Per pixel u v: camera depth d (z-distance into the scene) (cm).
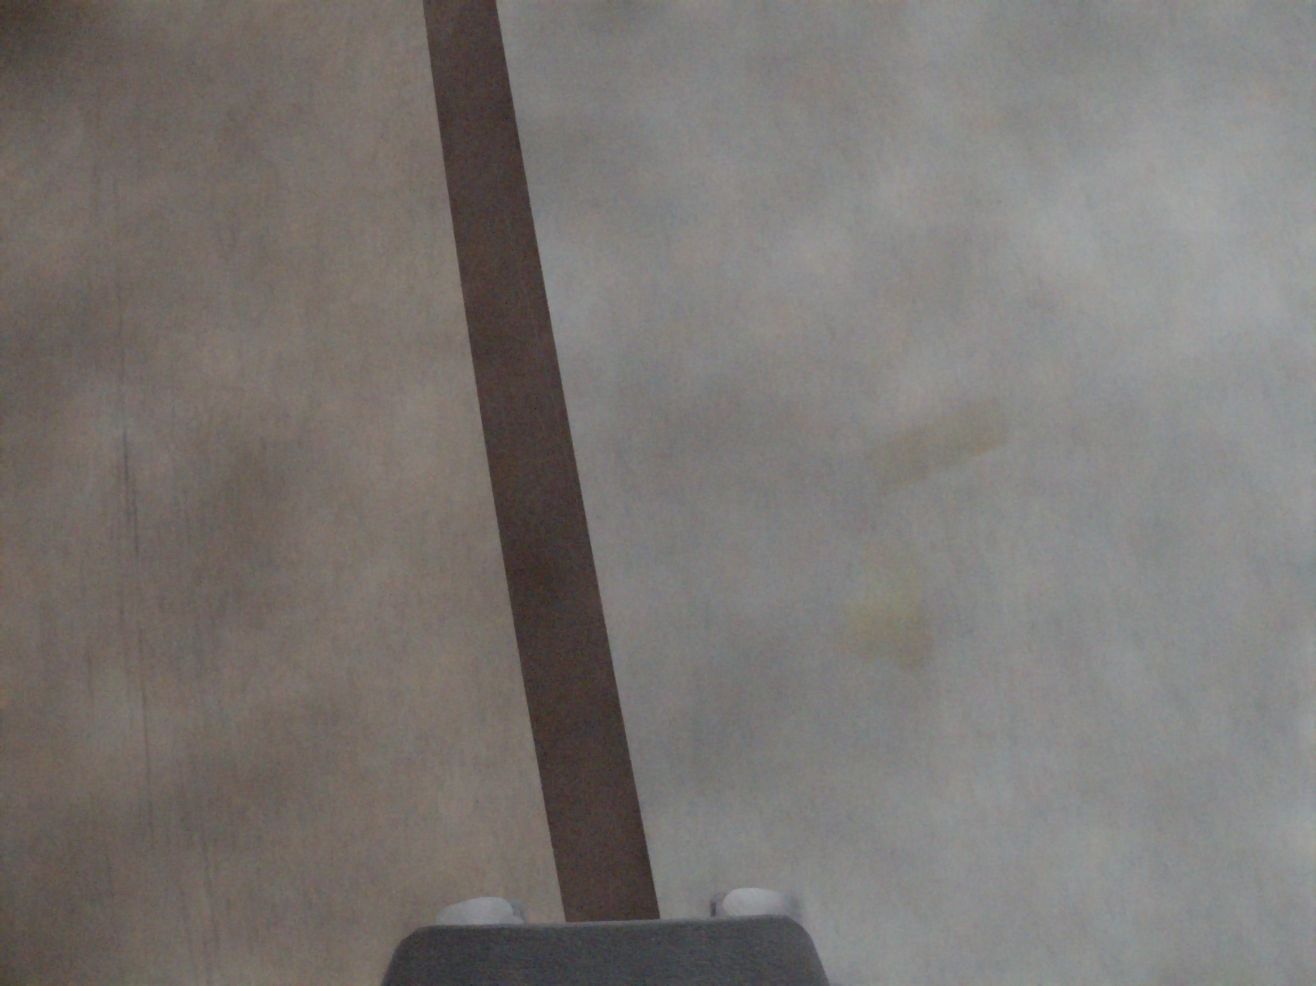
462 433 49.2
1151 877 36.9
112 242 59.2
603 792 44.1
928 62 45.3
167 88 60.2
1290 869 35.4
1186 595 38.3
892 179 44.9
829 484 43.4
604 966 7.5
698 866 42.3
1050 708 39.2
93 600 54.7
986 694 40.0
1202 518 38.6
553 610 46.2
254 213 55.8
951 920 38.9
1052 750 38.9
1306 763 35.9
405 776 47.0
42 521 57.0
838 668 42.0
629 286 47.8
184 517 53.6
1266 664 37.0
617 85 50.0
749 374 45.3
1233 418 38.8
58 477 57.2
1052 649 39.6
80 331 58.7
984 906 38.6
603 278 48.3
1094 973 36.9
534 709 45.7
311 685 49.4
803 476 43.8
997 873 38.7
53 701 54.5
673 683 44.0
